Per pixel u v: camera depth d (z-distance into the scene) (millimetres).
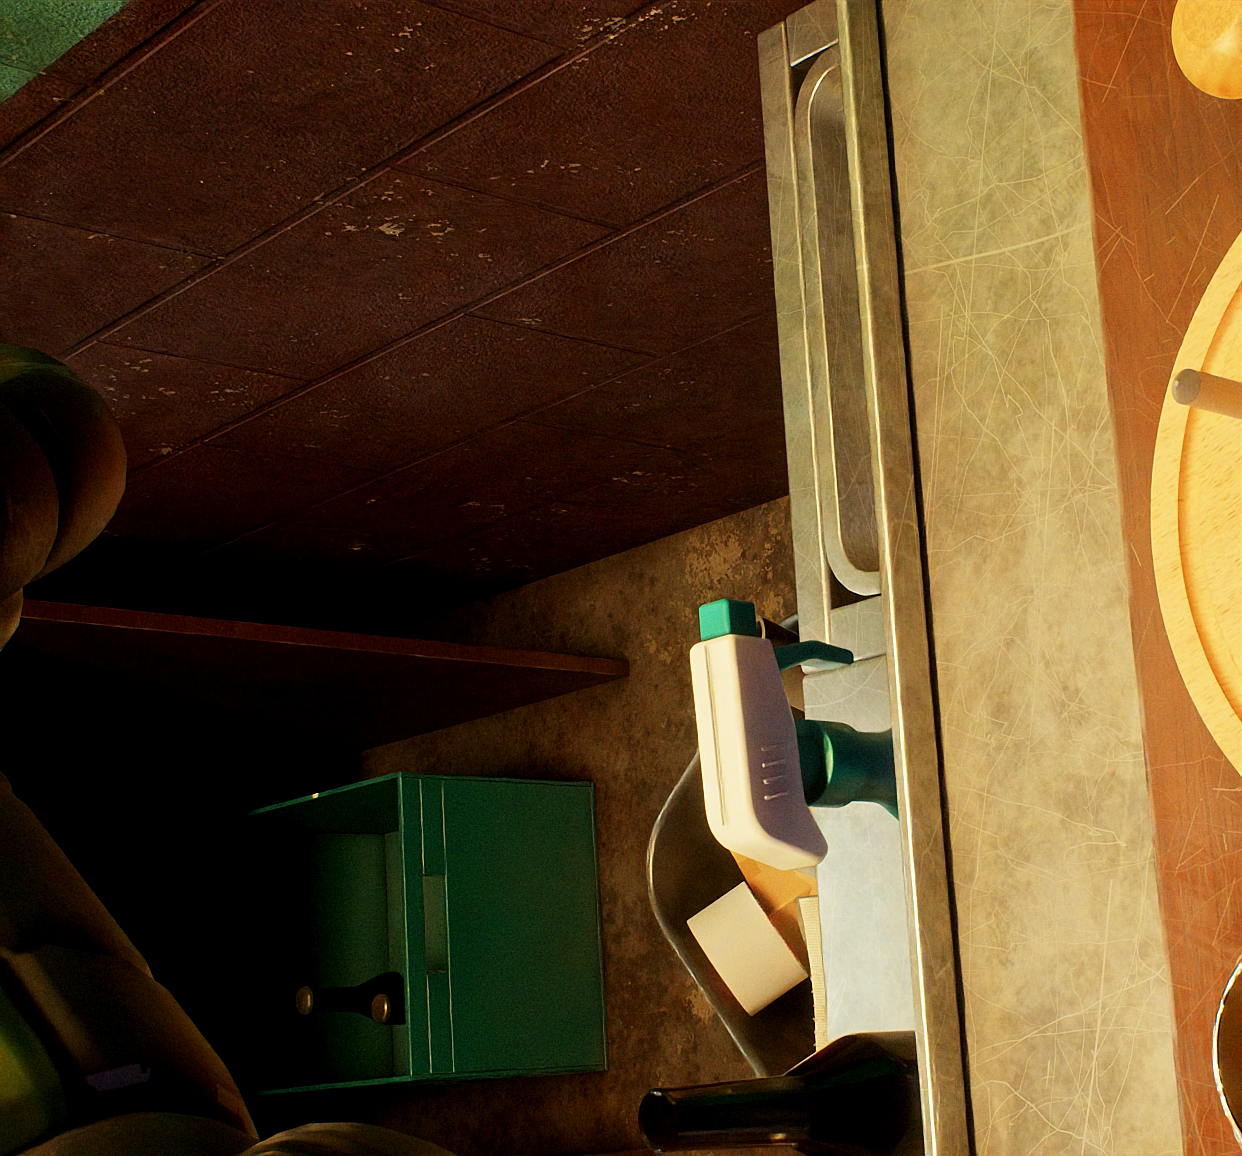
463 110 1430
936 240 808
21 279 1654
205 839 2694
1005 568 772
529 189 1559
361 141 1464
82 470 123
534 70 1382
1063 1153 733
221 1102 77
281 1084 2702
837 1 831
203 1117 75
